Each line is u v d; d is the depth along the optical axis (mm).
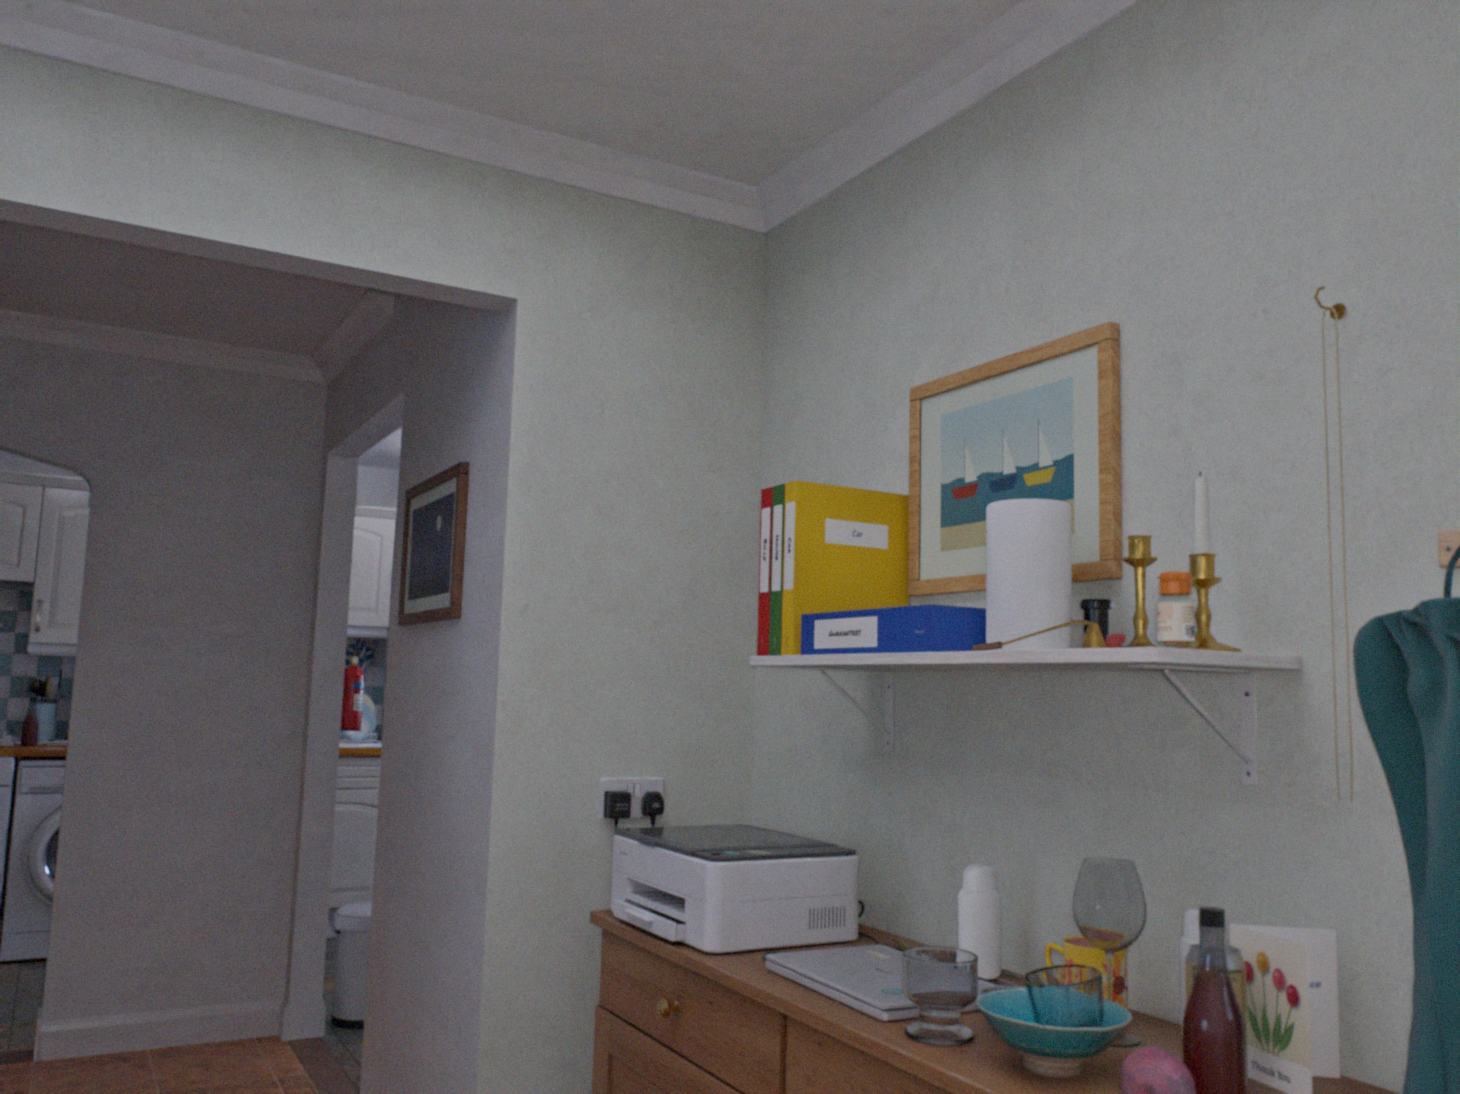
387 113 2381
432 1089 2578
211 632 4146
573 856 2470
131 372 4097
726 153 2590
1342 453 1500
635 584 2596
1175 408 1736
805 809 2495
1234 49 1698
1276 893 1529
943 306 2231
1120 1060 1447
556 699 2483
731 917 1972
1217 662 1444
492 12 2072
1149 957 1695
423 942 2731
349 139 2376
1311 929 1427
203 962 4040
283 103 2298
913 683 2215
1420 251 1434
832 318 2563
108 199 2150
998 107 2141
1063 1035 1332
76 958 3860
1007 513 1748
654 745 2583
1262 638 1578
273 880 4172
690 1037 1959
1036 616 1713
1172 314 1756
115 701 3982
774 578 2177
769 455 2749
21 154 2089
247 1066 3779
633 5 2039
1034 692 1938
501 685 2427
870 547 2204
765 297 2827
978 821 2029
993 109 2153
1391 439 1446
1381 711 1358
